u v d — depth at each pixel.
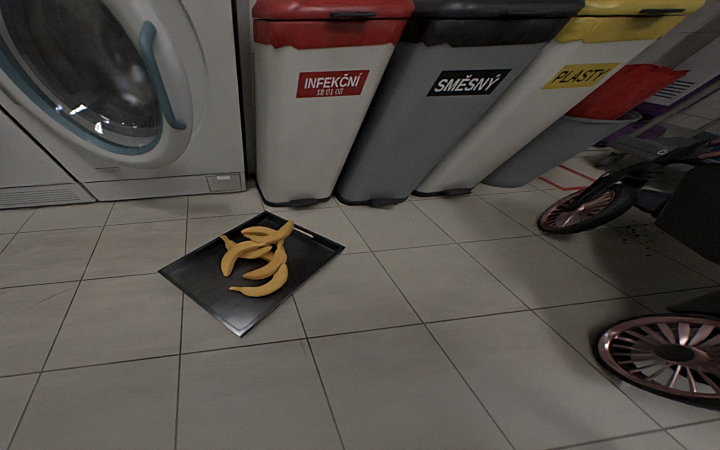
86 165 0.675
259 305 0.529
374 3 0.359
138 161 0.554
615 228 0.722
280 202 0.790
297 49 0.398
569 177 0.939
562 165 1.010
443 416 0.393
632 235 0.699
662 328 0.399
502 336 0.488
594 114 0.634
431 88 0.461
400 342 0.481
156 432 0.381
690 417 0.390
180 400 0.412
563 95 0.534
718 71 0.882
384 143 0.581
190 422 0.390
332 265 0.626
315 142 0.583
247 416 0.395
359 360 0.457
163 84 0.345
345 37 0.391
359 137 0.647
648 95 0.586
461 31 0.379
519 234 0.706
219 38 0.448
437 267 0.619
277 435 0.377
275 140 0.568
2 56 0.402
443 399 0.410
